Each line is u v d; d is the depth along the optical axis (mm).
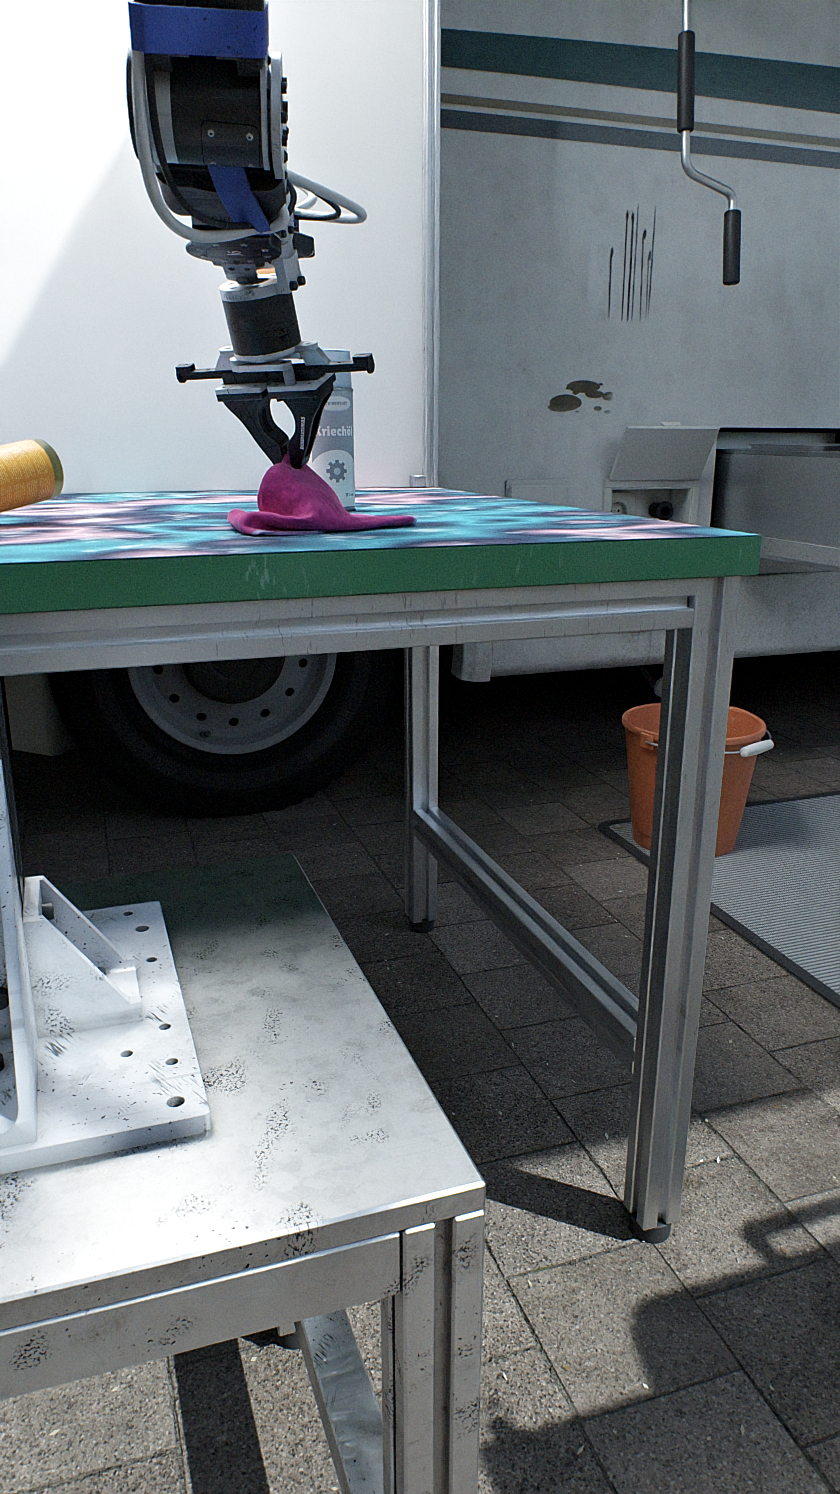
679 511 2218
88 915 697
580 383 2025
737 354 2117
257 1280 439
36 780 2447
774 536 2039
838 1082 1310
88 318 1330
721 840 1988
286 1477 810
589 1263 1024
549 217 1914
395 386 1487
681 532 854
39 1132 480
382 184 1403
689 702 872
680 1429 850
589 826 2165
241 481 1453
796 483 1962
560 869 1956
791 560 1997
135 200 1309
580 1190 1123
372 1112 511
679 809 901
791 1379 894
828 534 1891
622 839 2088
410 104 1385
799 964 1596
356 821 2191
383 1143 489
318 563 721
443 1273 480
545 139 1871
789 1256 1031
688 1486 802
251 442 1442
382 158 1393
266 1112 511
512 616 804
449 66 1783
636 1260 1027
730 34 1924
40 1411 863
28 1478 806
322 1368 749
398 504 1174
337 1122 504
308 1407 870
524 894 1333
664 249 2003
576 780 2451
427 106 1375
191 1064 533
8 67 1223
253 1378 897
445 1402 505
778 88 1982
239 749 2180
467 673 2104
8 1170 468
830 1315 960
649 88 1904
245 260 728
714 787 906
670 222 1991
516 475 2038
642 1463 821
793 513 1978
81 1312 415
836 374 2205
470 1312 483
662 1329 947
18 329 1307
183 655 718
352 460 1062
